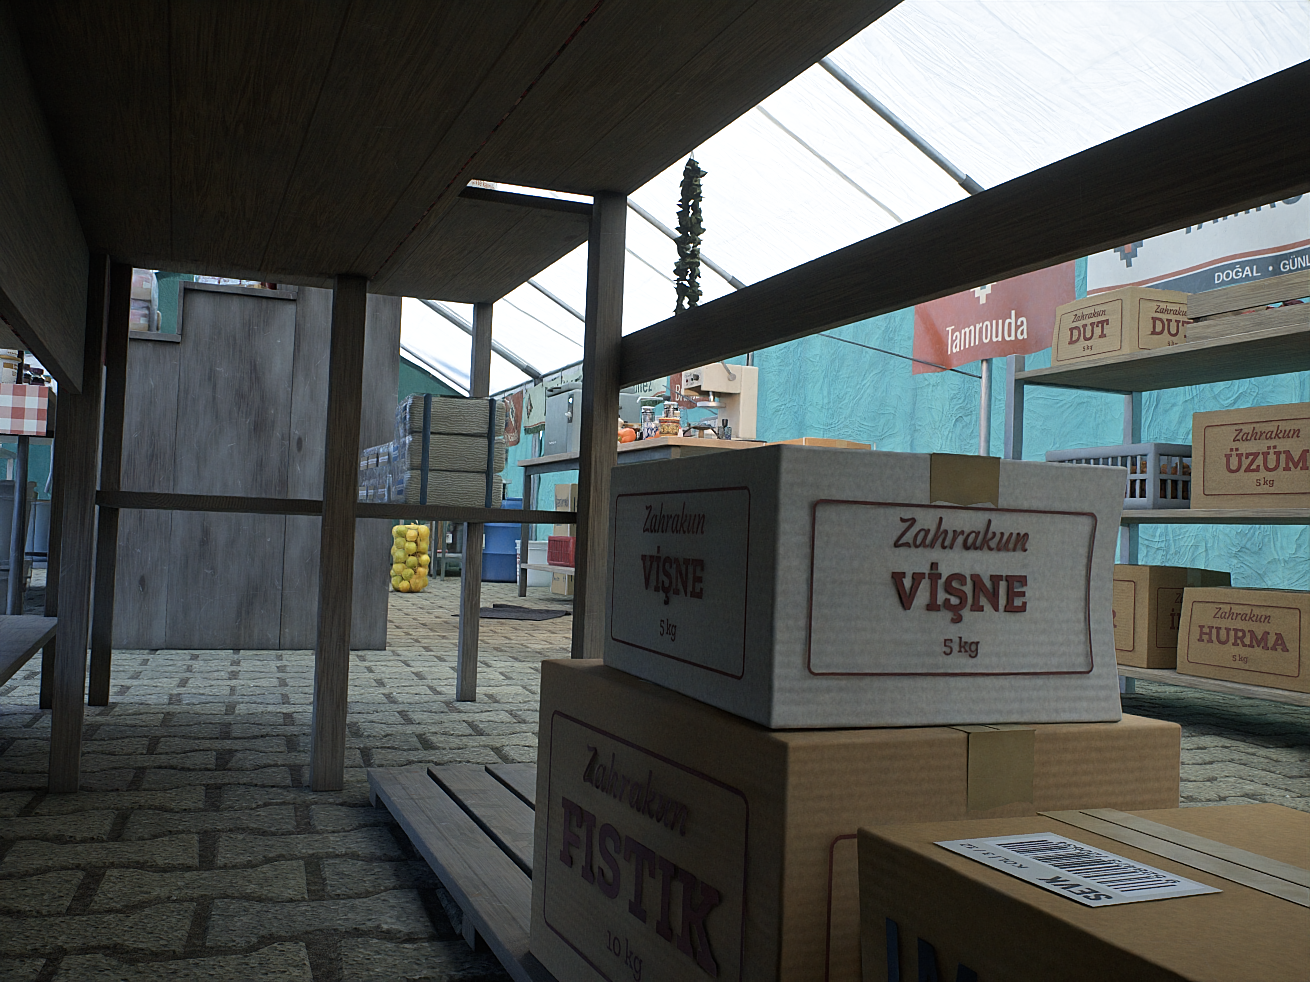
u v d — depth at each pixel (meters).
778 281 1.428
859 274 1.257
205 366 3.596
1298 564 3.258
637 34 1.319
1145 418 3.823
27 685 2.708
